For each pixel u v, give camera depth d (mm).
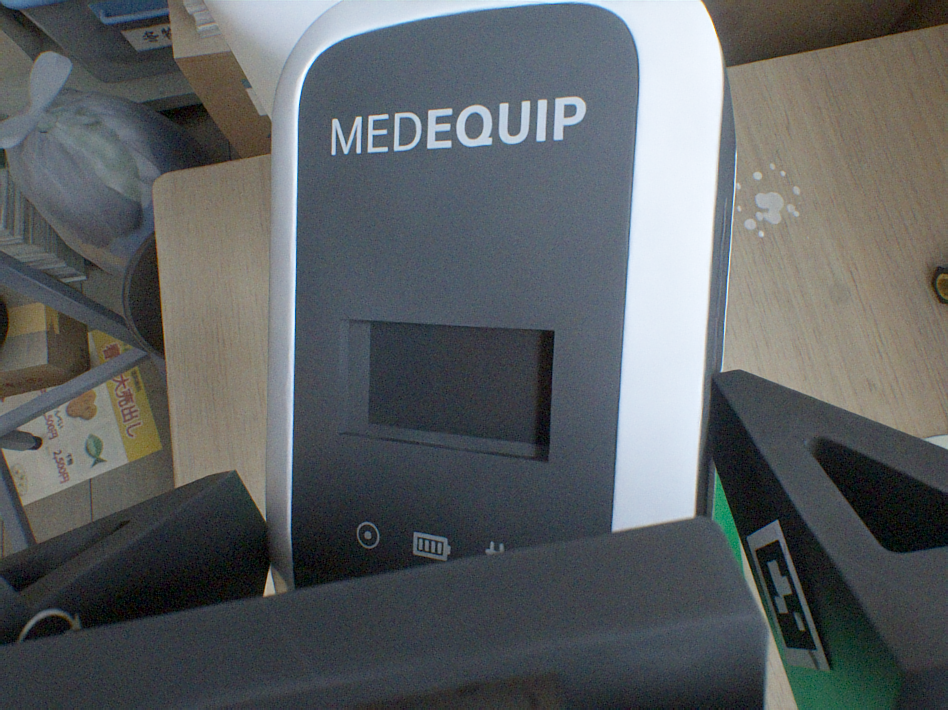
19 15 1173
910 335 372
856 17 467
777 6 439
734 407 87
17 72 1206
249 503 101
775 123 407
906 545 76
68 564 68
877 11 467
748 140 405
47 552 76
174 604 77
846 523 68
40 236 1111
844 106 408
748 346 373
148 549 75
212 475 98
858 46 418
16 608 56
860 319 375
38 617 57
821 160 400
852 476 78
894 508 75
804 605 74
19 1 983
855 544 66
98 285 1238
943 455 73
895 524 76
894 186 394
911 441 76
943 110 405
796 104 410
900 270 381
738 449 88
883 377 367
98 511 1136
